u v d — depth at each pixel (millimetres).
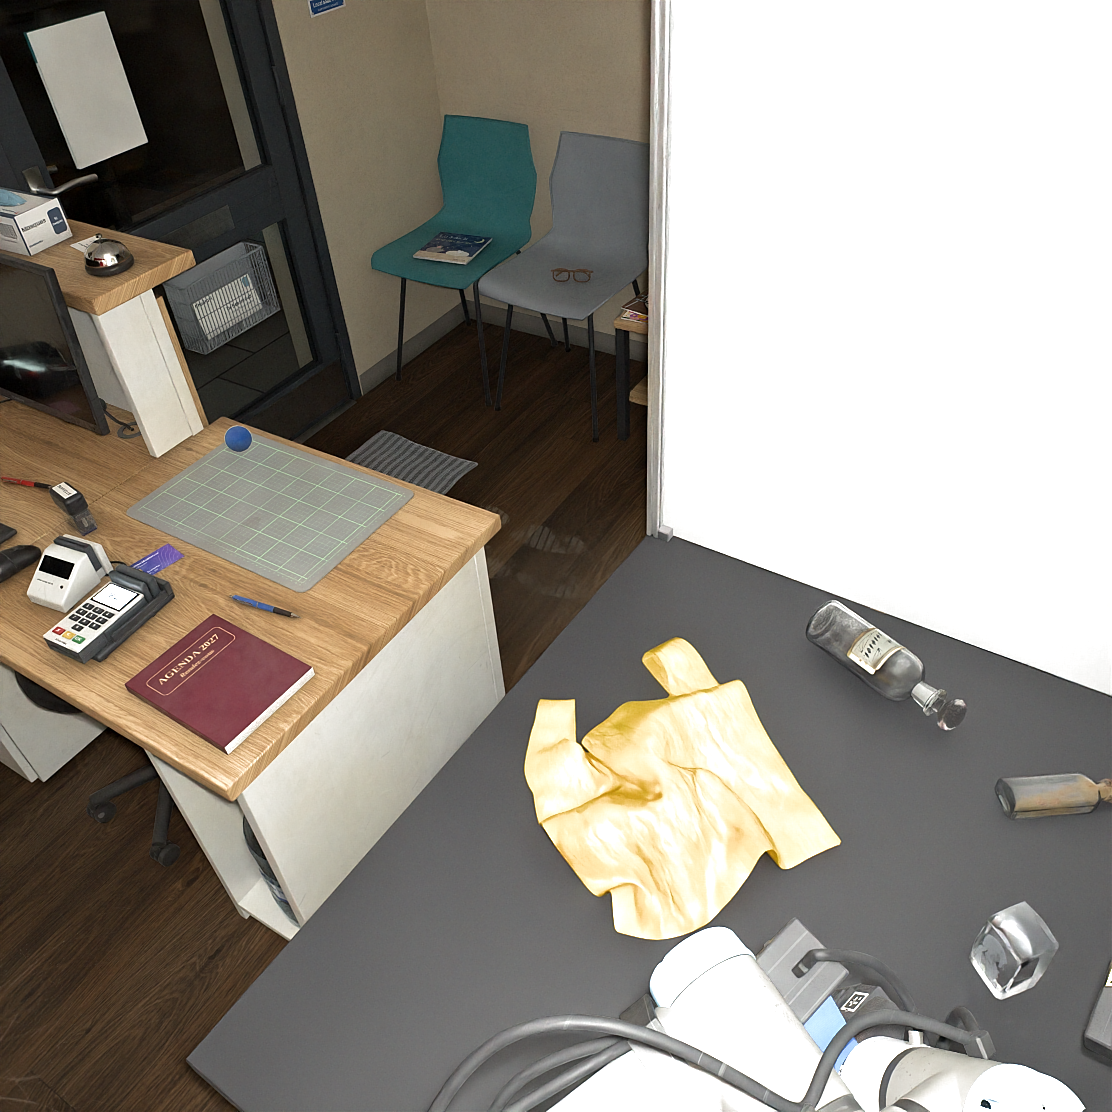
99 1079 1677
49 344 1668
